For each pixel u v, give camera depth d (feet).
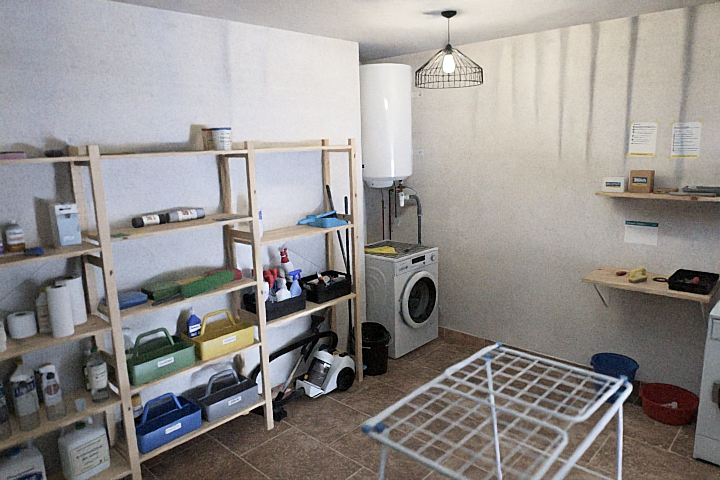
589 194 11.550
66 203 7.712
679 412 9.961
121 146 8.608
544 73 11.803
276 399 11.143
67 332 7.473
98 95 8.250
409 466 9.097
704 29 9.585
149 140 8.948
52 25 7.659
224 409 9.639
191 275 9.844
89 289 8.346
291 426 10.494
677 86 10.038
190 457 9.537
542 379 12.190
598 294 11.775
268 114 10.743
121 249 8.802
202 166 9.757
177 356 8.788
